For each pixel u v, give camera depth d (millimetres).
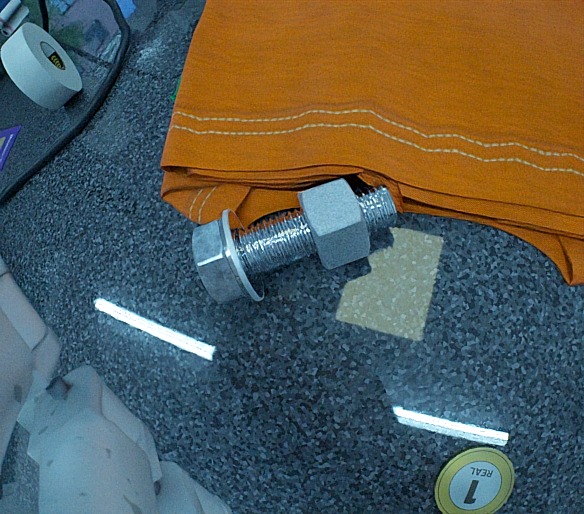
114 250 139
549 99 90
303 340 111
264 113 116
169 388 117
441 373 98
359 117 101
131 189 146
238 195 122
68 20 235
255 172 115
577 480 75
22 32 125
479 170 102
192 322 122
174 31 174
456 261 106
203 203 127
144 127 155
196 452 109
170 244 132
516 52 93
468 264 104
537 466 81
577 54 85
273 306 116
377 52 104
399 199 106
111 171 152
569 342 89
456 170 104
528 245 101
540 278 97
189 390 115
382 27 105
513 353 94
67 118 178
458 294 103
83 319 134
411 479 91
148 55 173
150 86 163
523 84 92
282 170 110
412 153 105
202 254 95
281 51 116
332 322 110
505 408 90
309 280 116
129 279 133
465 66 100
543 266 98
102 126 165
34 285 148
